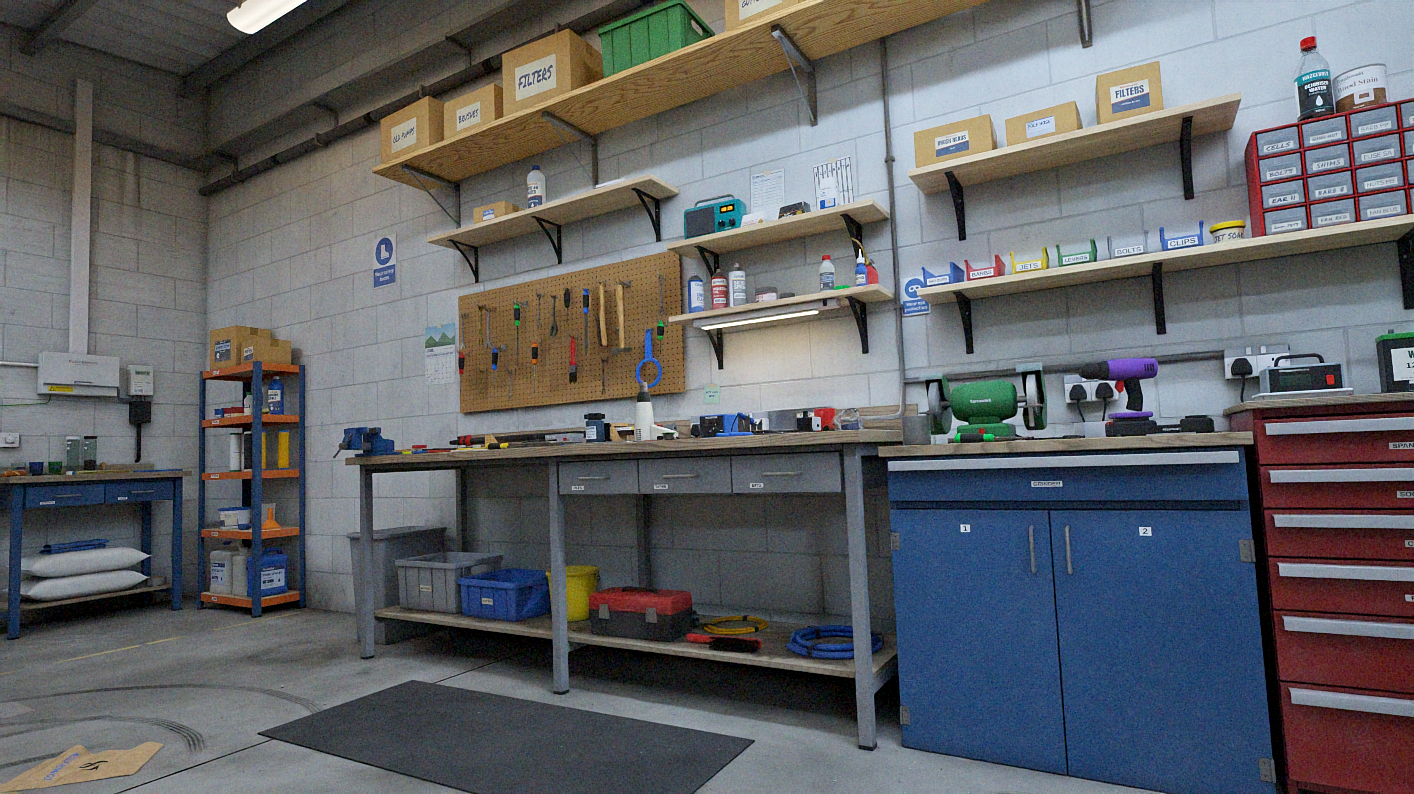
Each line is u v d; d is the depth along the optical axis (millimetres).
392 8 4273
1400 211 1815
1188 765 1693
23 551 4336
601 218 3381
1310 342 2029
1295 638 1633
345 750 2162
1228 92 2149
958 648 1969
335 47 4562
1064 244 2362
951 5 2492
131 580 4432
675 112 3186
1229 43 2153
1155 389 2216
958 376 2498
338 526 4349
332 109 4484
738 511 2946
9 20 4416
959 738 1959
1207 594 1687
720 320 2817
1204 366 2154
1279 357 1965
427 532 3643
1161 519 1740
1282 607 1647
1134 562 1765
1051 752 1842
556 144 3461
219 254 5218
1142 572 1756
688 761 1988
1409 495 1544
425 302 4013
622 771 1941
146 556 4491
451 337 3888
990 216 2485
